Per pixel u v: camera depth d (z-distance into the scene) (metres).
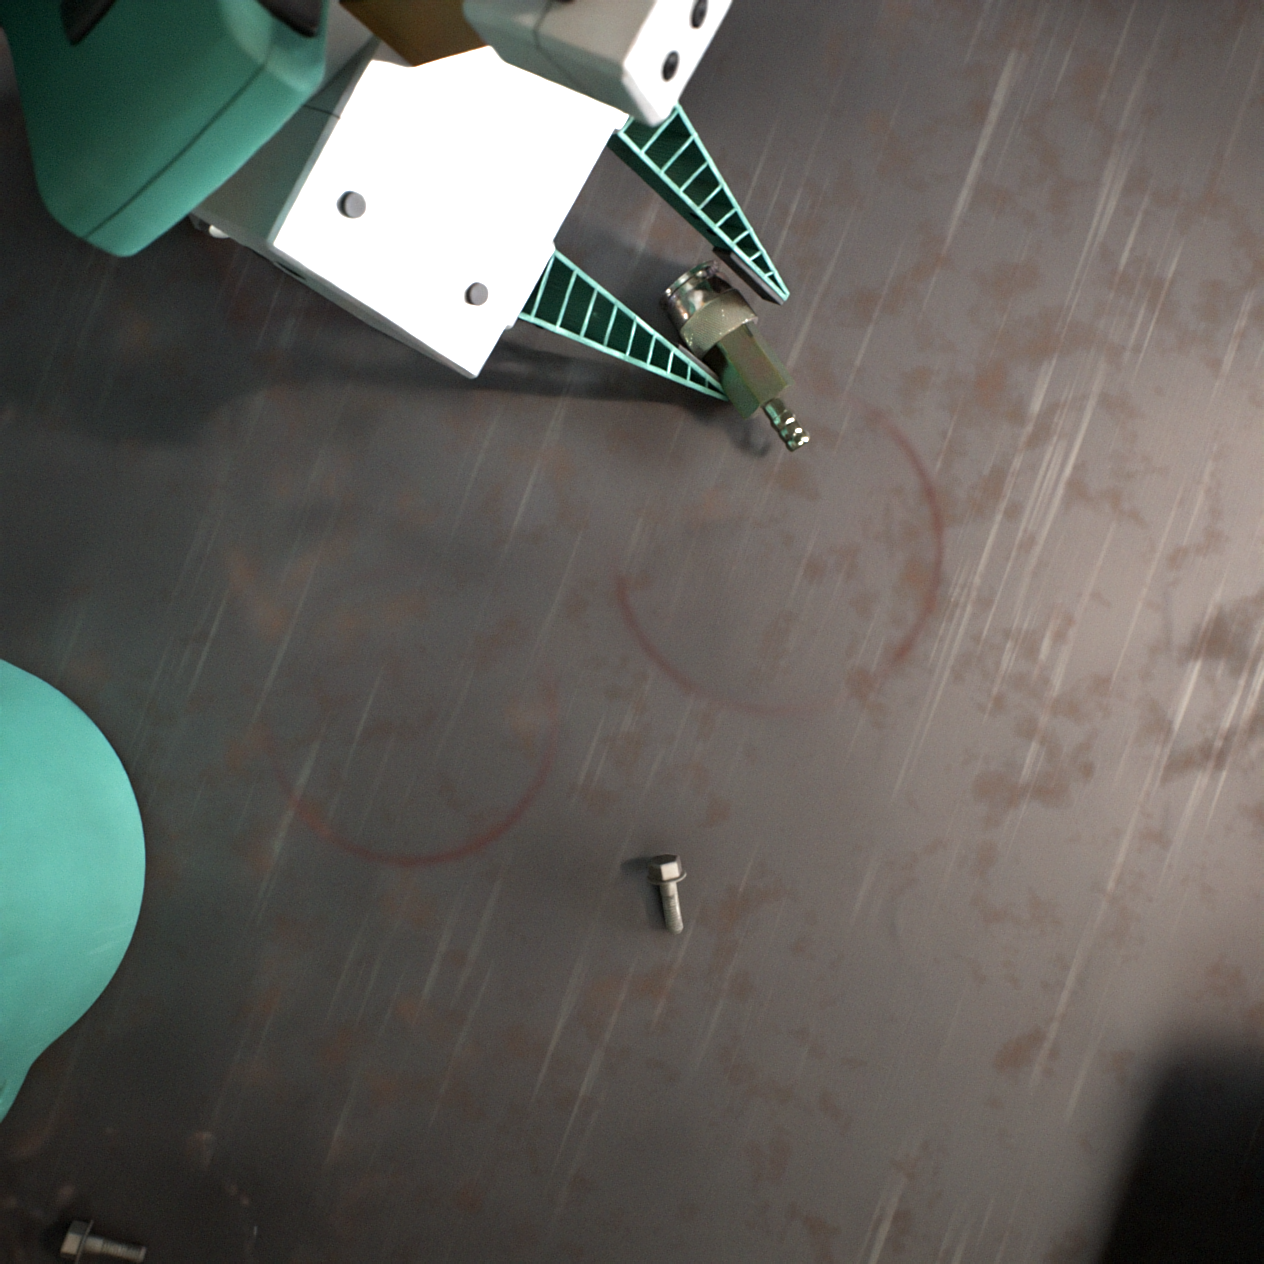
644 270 0.417
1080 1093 0.407
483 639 0.412
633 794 0.411
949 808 0.411
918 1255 0.405
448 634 0.412
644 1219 0.406
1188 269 0.417
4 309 0.416
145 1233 0.405
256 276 0.417
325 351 0.416
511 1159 0.406
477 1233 0.405
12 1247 0.405
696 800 0.411
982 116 0.419
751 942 0.409
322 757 0.411
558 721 0.411
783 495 0.414
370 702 0.412
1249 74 0.420
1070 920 0.409
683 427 0.415
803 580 0.413
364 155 0.268
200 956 0.408
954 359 0.416
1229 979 0.409
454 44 0.227
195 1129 0.406
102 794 0.394
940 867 0.410
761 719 0.412
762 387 0.392
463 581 0.413
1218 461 0.415
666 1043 0.408
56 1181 0.406
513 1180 0.406
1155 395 0.416
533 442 0.415
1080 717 0.412
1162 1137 0.407
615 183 0.418
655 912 0.409
